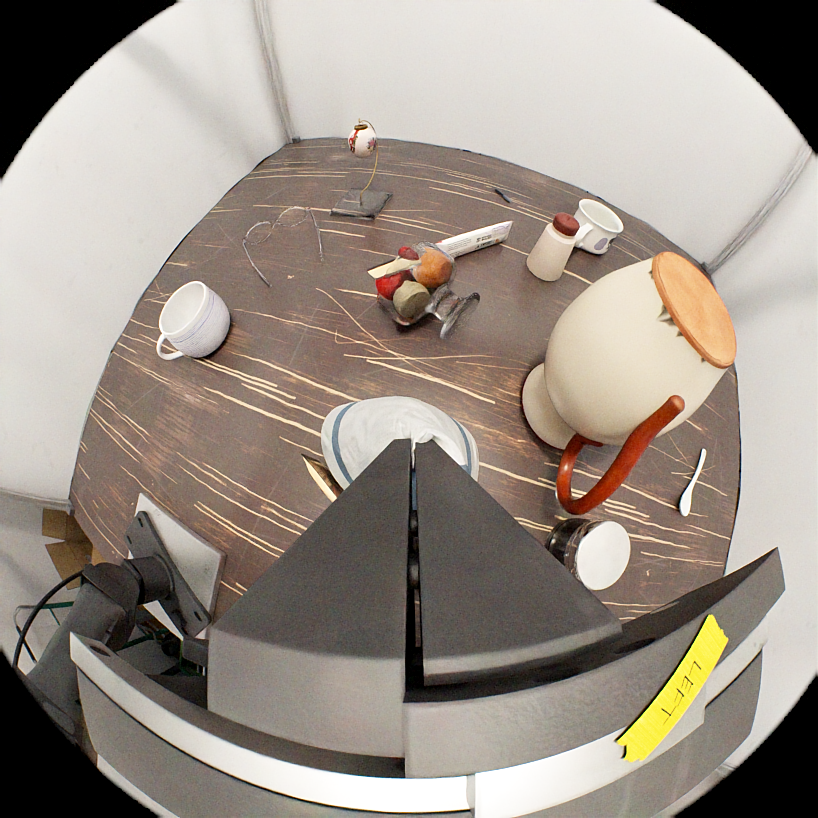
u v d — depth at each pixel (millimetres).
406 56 289
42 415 215
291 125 505
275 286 400
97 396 349
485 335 379
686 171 290
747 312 339
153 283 417
